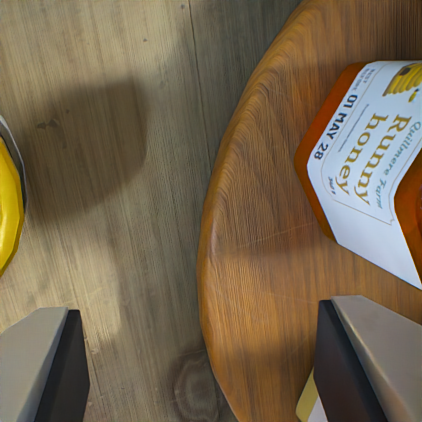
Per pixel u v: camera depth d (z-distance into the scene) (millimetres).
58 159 254
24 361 84
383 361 78
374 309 94
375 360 79
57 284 276
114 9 237
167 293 293
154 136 261
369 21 222
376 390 78
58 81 242
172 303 296
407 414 67
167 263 286
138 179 267
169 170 269
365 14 221
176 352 307
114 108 252
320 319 100
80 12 234
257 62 260
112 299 286
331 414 95
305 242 252
